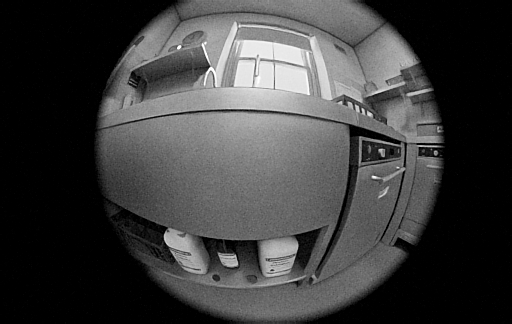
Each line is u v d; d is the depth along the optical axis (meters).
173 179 0.176
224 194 0.199
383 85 0.842
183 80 0.706
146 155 0.157
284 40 0.956
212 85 0.774
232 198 0.202
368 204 0.294
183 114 0.177
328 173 0.240
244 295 0.243
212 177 0.194
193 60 0.600
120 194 0.122
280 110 0.207
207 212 0.193
